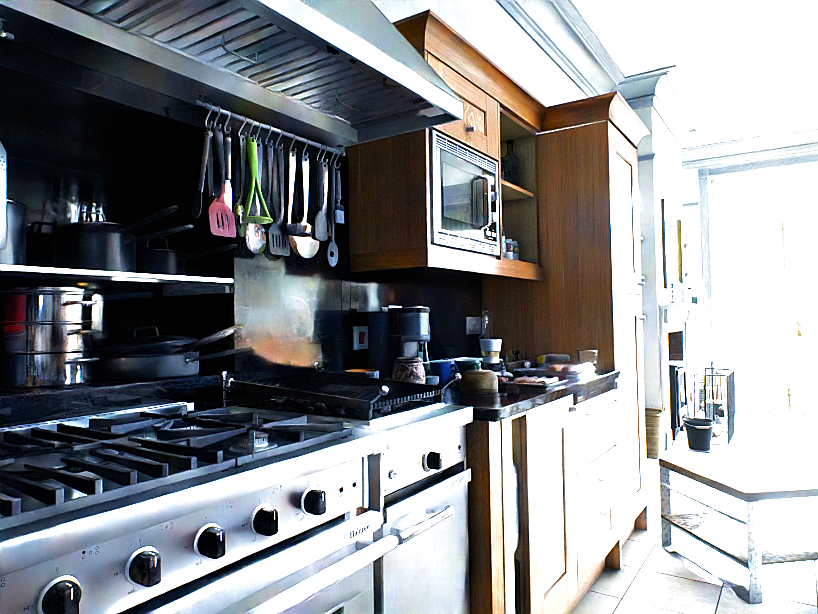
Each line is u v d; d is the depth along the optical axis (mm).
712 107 5721
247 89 1581
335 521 1180
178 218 1858
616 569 2648
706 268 7119
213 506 904
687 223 7263
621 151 2901
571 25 4014
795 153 6650
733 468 2682
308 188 1977
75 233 1480
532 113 2769
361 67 1466
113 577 770
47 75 1291
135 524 777
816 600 2333
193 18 1254
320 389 1519
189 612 816
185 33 1343
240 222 1662
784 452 2975
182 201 1848
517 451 1800
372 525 1165
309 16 1210
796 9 3903
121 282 1473
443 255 2050
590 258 2738
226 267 1724
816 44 4416
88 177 1716
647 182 5068
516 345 2936
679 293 5955
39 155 1606
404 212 2018
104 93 1398
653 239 5032
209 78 1478
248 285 1747
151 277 1487
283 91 1659
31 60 1265
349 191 2157
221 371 1727
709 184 7163
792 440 5262
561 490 2046
